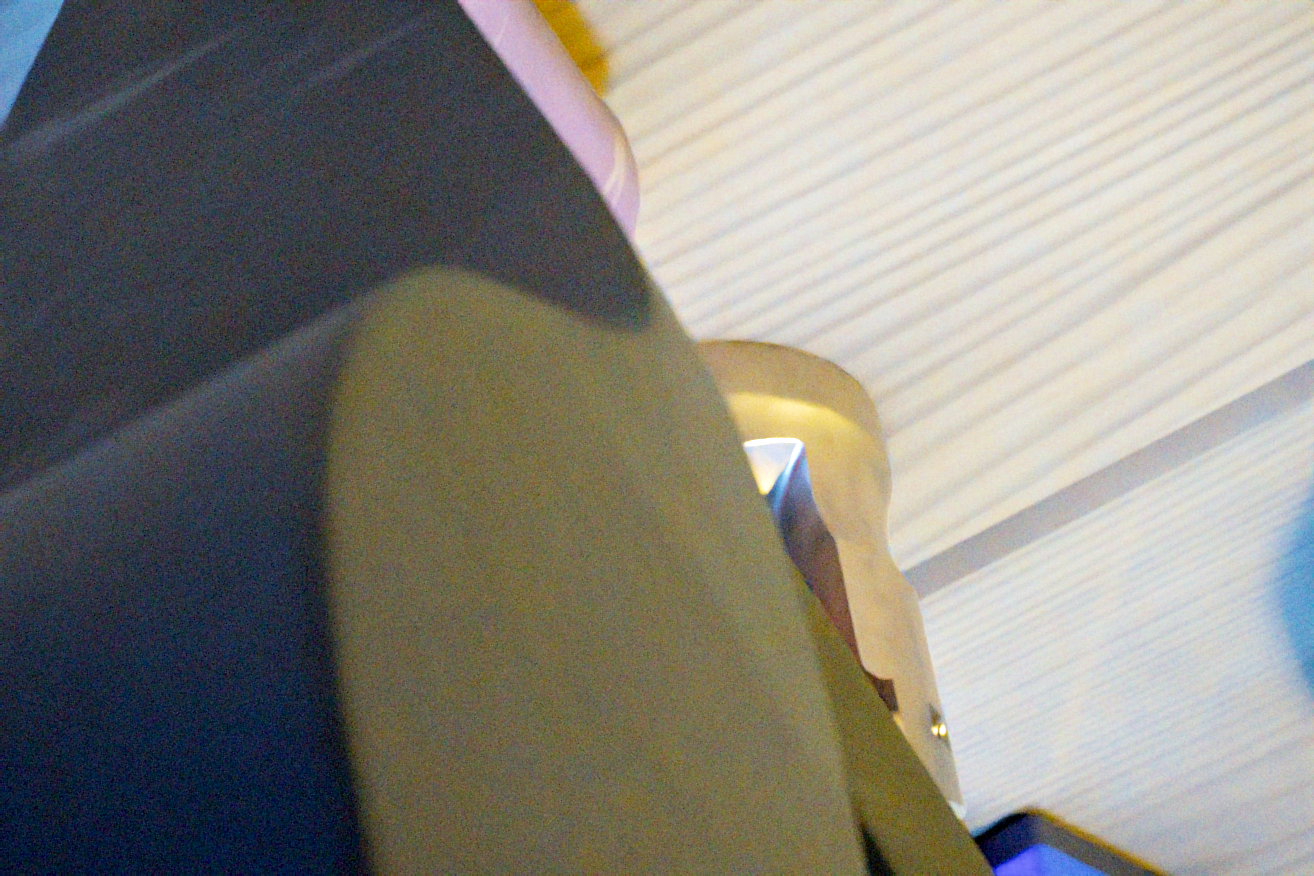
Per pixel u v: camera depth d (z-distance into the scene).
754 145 0.414
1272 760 0.545
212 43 0.079
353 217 0.065
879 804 0.083
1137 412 0.468
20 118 0.083
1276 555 0.501
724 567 0.050
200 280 0.067
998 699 0.517
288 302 0.063
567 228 0.059
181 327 0.065
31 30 0.378
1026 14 0.405
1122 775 0.540
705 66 0.402
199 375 0.063
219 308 0.065
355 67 0.072
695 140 0.412
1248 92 0.422
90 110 0.081
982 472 0.472
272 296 0.064
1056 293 0.446
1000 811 0.541
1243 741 0.539
